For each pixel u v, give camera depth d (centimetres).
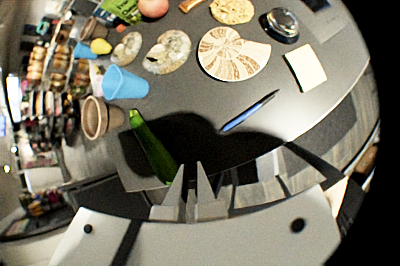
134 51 31.4
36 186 343.9
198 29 22.7
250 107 18.7
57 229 61.3
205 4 20.8
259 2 13.7
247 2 14.5
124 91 23.7
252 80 18.1
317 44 8.0
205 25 21.7
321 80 9.0
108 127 29.3
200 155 24.0
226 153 21.3
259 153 17.8
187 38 23.4
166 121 28.0
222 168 21.6
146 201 137.2
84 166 269.2
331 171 8.5
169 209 5.8
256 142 18.2
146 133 26.9
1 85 152.9
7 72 186.4
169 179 22.2
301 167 60.1
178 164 26.7
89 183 106.3
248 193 88.6
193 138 24.8
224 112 21.4
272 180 76.7
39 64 99.9
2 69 134.6
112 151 39.7
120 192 121.6
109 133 40.0
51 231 54.7
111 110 30.0
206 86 23.0
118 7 24.0
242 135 19.6
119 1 22.3
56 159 489.9
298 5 7.4
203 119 23.6
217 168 22.1
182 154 26.2
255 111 17.7
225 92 21.1
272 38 14.5
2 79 152.4
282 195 68.1
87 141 244.1
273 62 15.4
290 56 12.5
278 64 14.9
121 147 36.8
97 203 94.9
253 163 69.4
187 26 24.0
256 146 18.2
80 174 297.1
